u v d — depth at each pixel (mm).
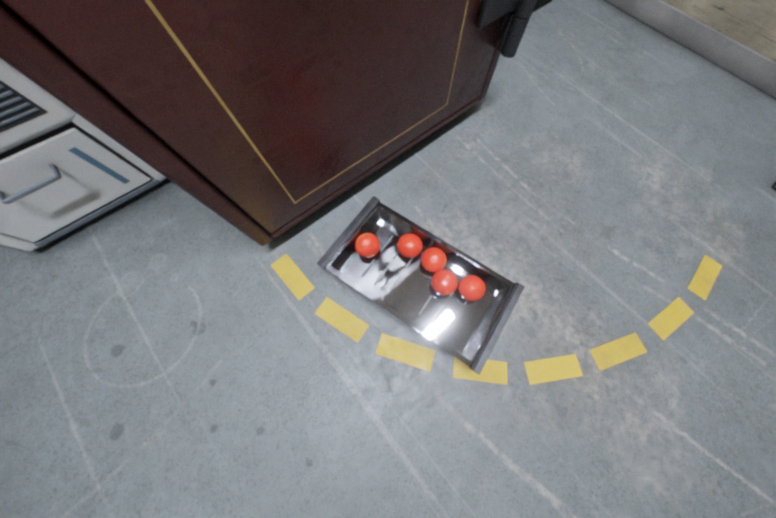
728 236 746
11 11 210
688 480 544
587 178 800
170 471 522
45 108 490
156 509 502
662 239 736
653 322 655
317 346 611
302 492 517
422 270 682
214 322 622
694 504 531
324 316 634
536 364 612
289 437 548
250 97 361
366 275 672
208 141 367
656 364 621
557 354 622
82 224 674
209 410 560
